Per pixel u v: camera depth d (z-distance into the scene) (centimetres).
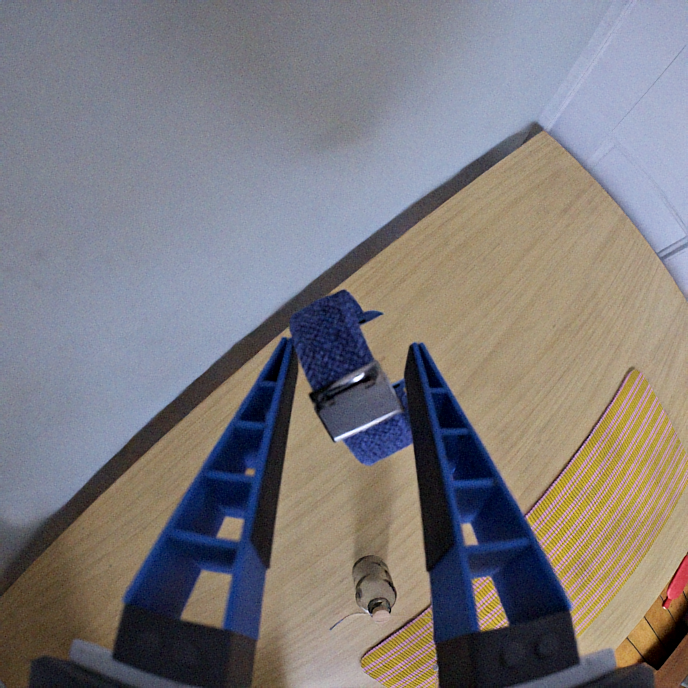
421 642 30.3
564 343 38.6
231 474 7.0
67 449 25.1
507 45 22.0
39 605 27.7
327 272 42.6
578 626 30.2
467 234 41.0
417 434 9.6
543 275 40.4
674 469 35.1
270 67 12.4
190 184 15.4
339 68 15.1
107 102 8.5
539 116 49.4
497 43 20.9
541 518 33.8
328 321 10.6
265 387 9.5
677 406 37.5
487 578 32.2
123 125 9.8
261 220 23.0
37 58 5.1
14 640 24.7
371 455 11.1
